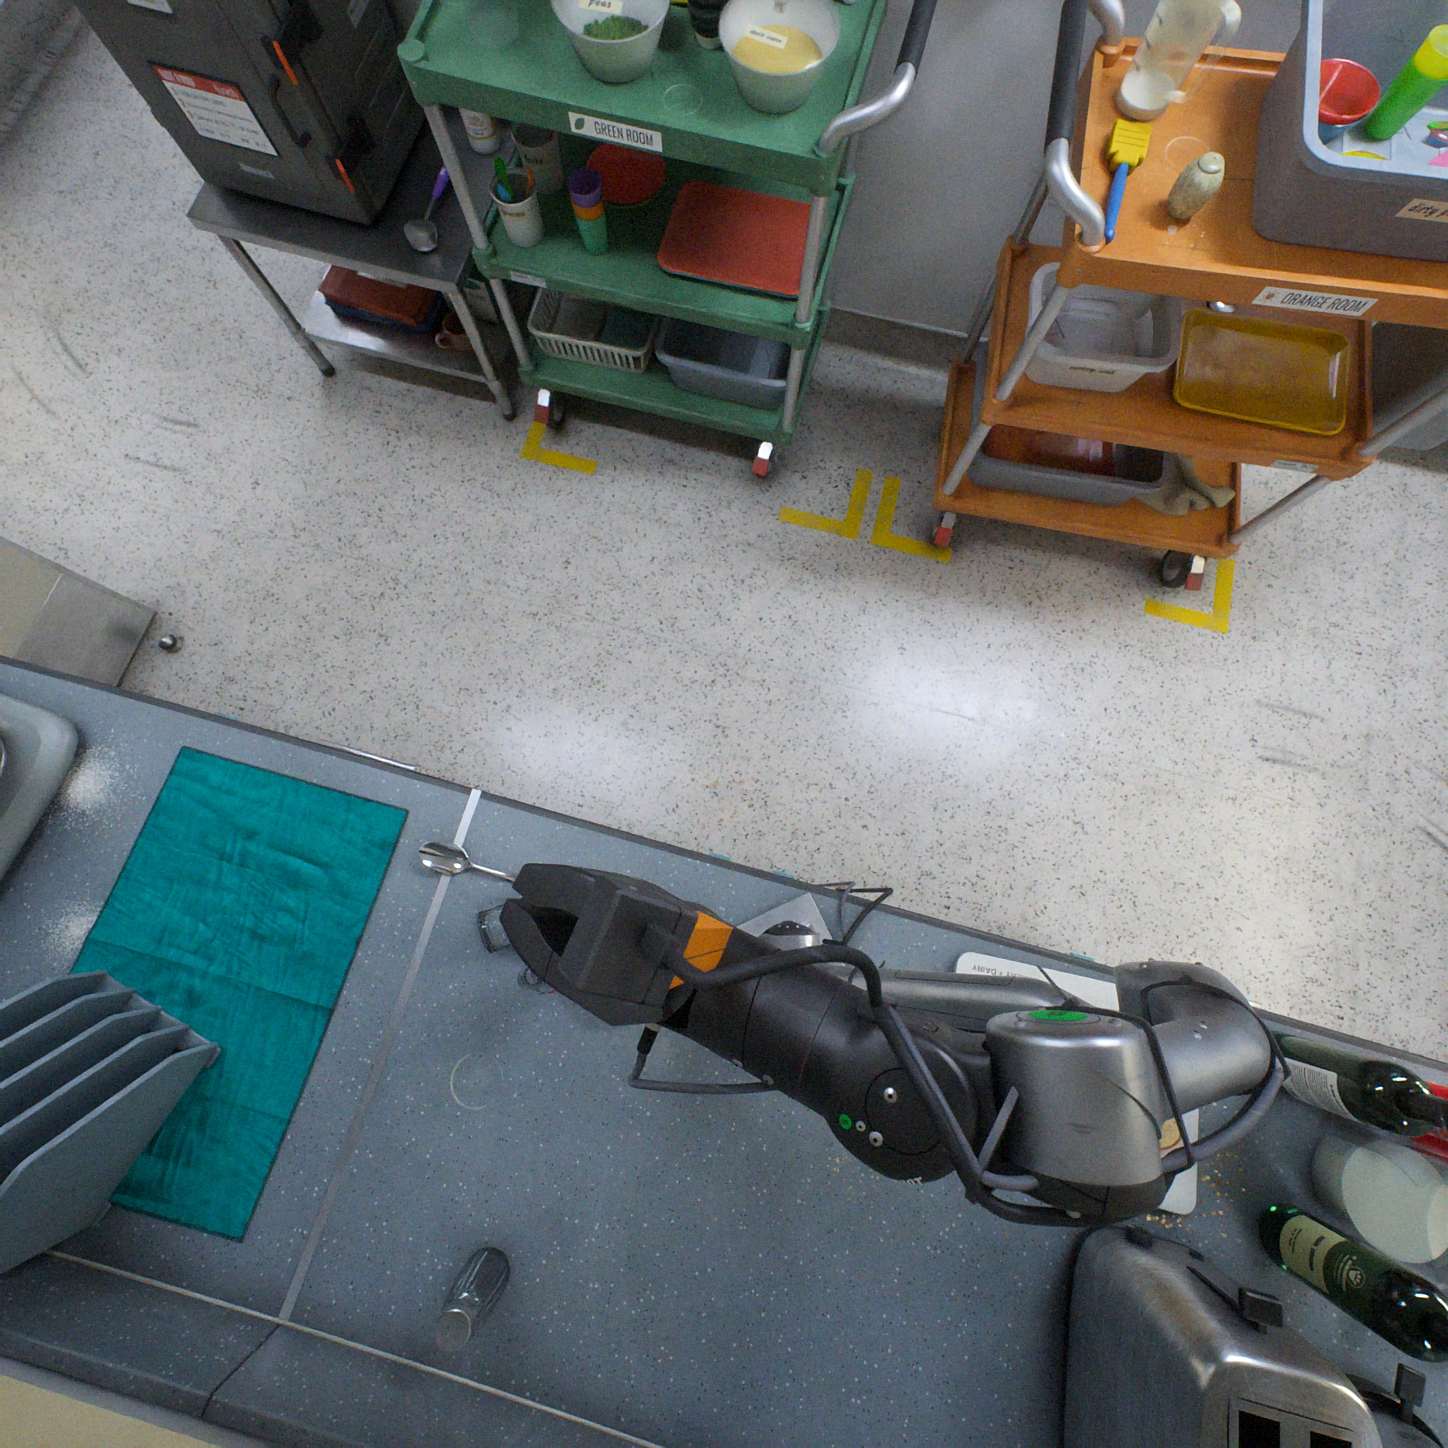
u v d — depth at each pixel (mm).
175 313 2143
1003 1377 720
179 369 2094
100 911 831
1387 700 1844
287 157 1464
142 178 2265
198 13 1243
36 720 854
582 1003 356
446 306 1959
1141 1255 687
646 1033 388
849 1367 721
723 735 1820
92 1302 700
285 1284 740
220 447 2030
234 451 2027
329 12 1349
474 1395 706
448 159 1319
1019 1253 746
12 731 848
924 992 574
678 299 1496
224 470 2012
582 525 1968
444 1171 765
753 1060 332
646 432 2043
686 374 1765
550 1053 794
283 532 1964
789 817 1769
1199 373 1445
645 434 2041
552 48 1200
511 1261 744
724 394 1808
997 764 1802
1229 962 1682
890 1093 296
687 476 2007
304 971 815
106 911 831
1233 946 1691
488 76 1185
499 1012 805
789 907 824
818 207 1206
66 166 2273
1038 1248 747
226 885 839
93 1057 737
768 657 1873
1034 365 1400
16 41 2285
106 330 2126
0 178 2259
